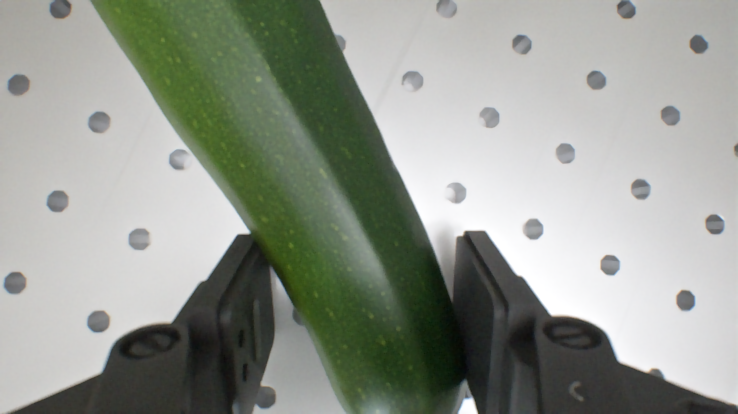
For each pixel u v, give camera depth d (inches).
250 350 3.96
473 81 5.63
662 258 5.60
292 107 3.84
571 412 2.45
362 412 4.06
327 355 4.11
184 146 5.38
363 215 3.95
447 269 5.45
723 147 5.75
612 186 5.63
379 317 3.93
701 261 5.62
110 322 5.20
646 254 5.59
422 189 5.50
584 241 5.56
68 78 5.37
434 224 5.48
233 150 3.91
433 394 3.99
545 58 5.70
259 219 4.04
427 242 4.41
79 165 5.30
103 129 5.67
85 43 5.41
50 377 5.12
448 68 5.62
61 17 5.63
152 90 4.16
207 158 4.08
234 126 3.84
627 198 5.63
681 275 5.60
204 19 3.70
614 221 5.60
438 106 5.58
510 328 3.40
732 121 5.78
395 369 3.93
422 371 3.95
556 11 5.75
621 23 5.79
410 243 4.15
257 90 3.79
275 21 3.86
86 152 5.32
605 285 5.54
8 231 5.21
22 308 5.15
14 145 5.28
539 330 3.18
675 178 5.68
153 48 3.85
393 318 3.94
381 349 3.93
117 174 5.32
